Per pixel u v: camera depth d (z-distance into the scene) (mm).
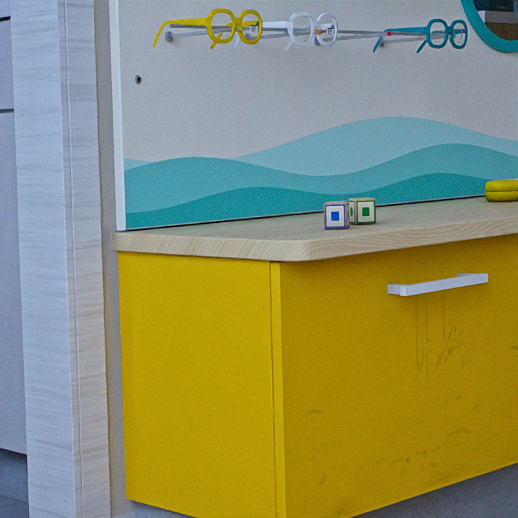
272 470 1929
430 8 2629
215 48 2249
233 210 2287
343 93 2466
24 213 2154
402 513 2181
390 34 2288
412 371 2103
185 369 2050
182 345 2051
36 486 2179
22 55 2130
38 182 2122
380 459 2057
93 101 2110
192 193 2223
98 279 2127
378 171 2538
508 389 2277
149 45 2152
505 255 2260
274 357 1915
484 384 2231
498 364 2256
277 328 1907
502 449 2270
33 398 2169
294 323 1920
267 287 1913
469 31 2715
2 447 2546
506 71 2804
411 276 2094
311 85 2408
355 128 2490
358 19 2488
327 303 1966
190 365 2041
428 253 2121
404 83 2582
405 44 2581
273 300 1909
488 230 2139
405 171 2591
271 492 1934
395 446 2080
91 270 2117
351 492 2014
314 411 1954
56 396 2124
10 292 2494
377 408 2049
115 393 2171
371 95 2519
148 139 2157
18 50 2137
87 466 2123
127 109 2126
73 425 2102
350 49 2475
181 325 2050
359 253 1933
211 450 2020
